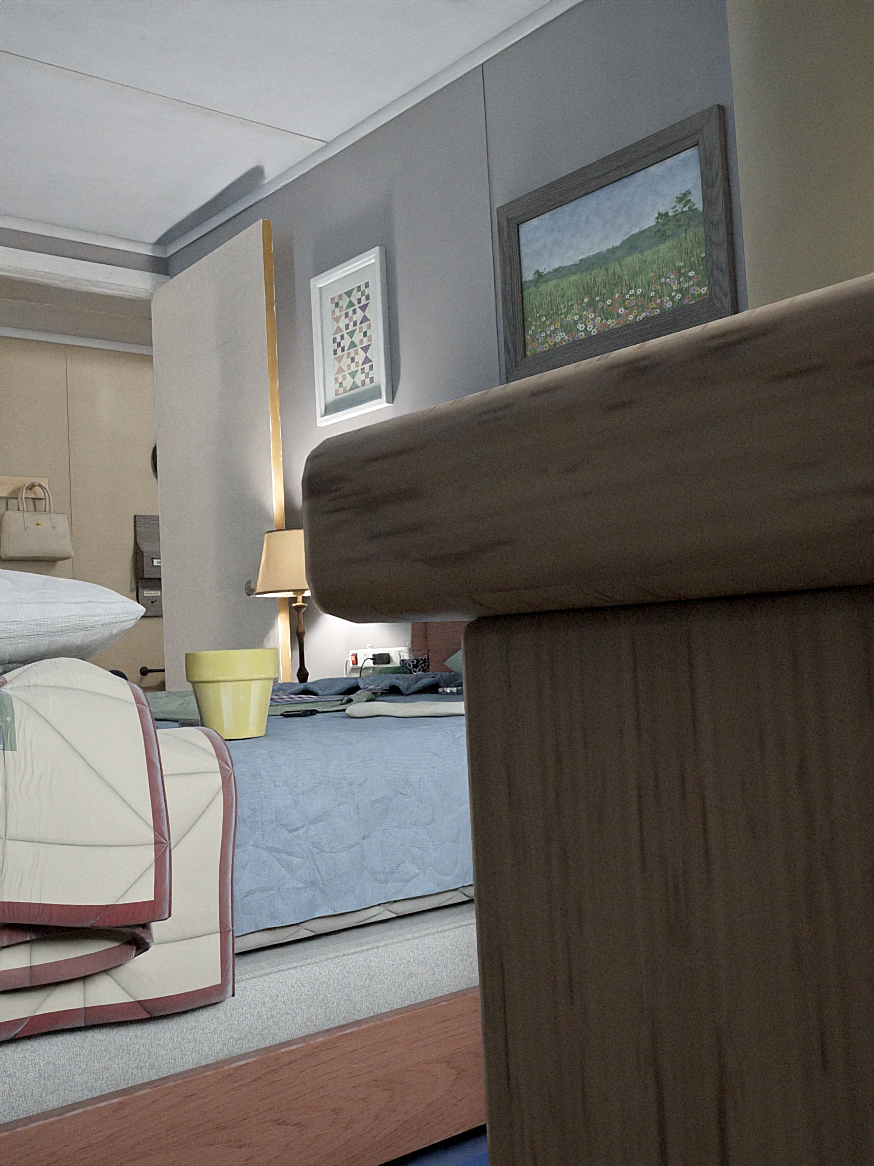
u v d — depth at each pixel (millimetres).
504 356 2920
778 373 78
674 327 2484
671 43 2521
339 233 3460
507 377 2875
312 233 3568
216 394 3819
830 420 75
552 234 2784
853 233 103
